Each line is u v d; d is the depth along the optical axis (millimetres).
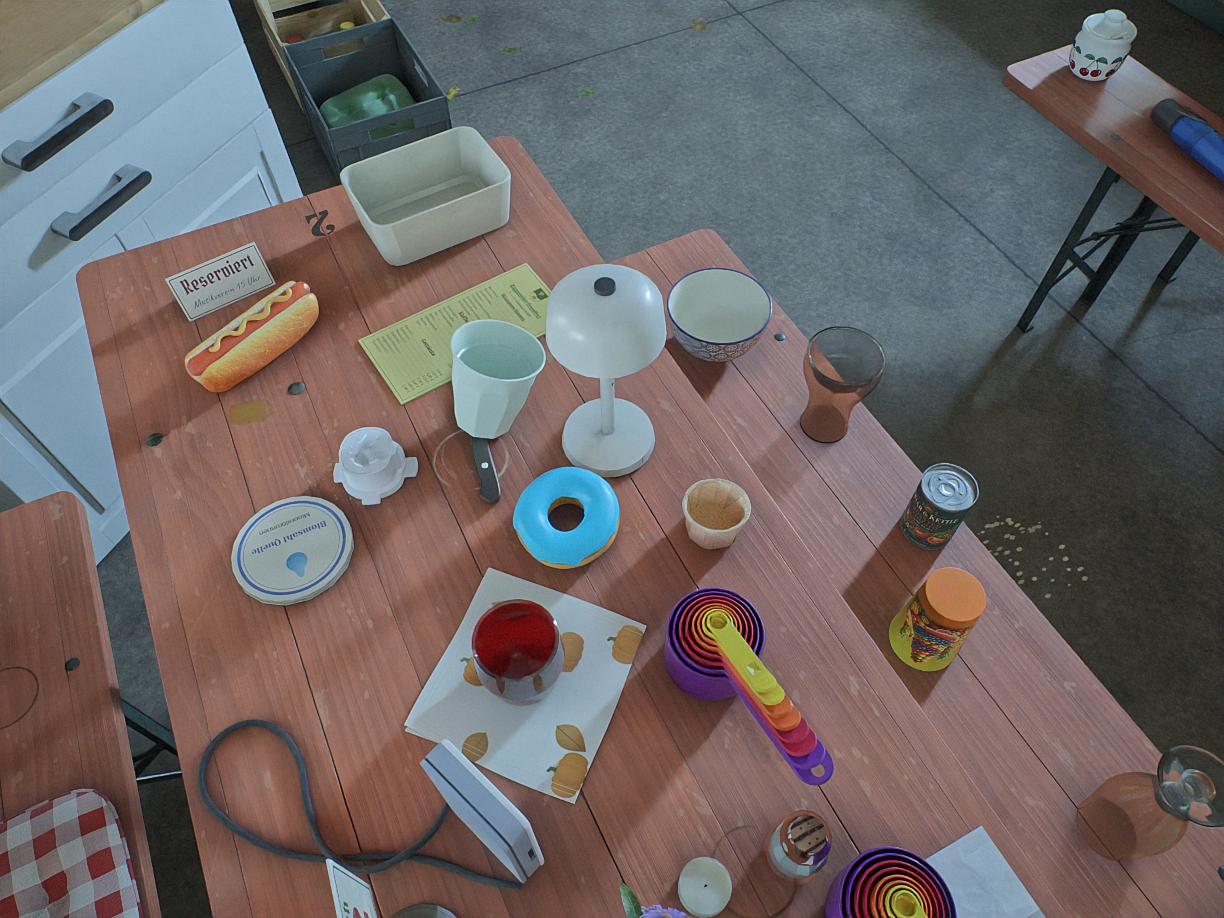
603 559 791
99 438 1543
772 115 2427
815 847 582
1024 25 2673
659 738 701
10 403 1363
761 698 639
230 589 777
